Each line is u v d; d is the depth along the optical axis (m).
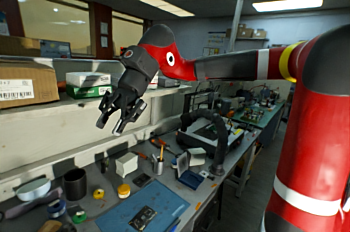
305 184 0.318
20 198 0.605
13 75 0.411
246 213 1.584
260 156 2.580
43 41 4.151
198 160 0.942
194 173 0.847
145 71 0.443
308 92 0.305
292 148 0.332
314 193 0.313
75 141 0.831
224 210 1.592
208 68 0.527
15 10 3.705
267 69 0.457
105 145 0.911
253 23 4.618
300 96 0.317
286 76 0.444
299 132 0.319
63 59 0.692
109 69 0.866
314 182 0.310
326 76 0.285
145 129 1.132
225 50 4.849
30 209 0.608
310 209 0.322
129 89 0.442
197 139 1.079
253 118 1.663
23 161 0.687
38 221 0.571
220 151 0.853
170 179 0.819
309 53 0.310
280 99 2.779
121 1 4.518
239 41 4.926
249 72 0.477
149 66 0.449
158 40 0.460
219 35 5.245
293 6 3.681
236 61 0.485
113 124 0.981
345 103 0.278
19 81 0.422
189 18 5.747
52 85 0.485
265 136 2.757
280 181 0.361
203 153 0.937
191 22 5.744
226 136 0.830
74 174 0.691
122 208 0.640
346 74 0.272
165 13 5.383
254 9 4.125
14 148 0.652
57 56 4.454
